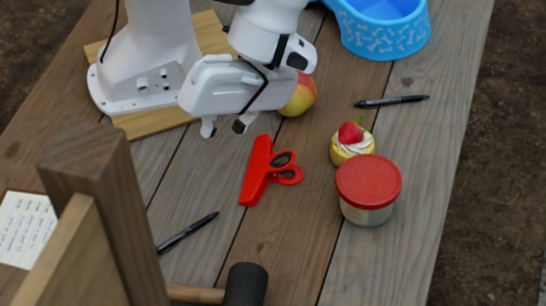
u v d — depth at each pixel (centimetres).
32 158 147.1
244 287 122.3
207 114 118.1
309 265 131.4
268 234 135.4
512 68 269.4
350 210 133.2
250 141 148.0
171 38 145.5
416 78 156.6
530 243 227.3
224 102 119.0
